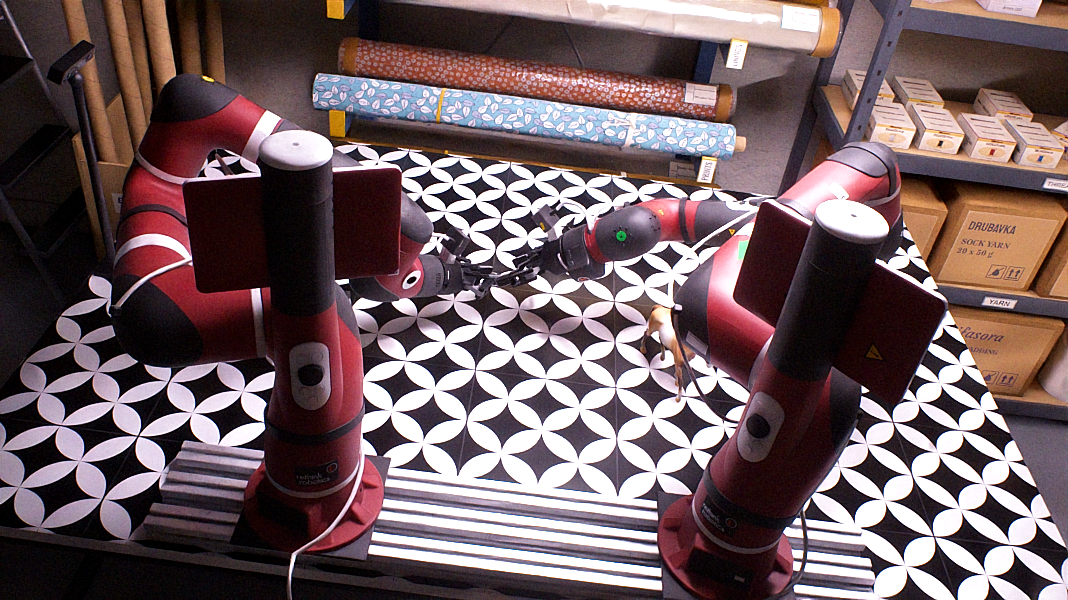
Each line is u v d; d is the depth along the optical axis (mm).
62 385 1548
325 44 2722
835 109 2495
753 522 1215
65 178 3079
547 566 1316
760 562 1259
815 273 1014
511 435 1567
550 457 1535
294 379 1148
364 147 2337
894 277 1003
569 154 2632
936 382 1804
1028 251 2491
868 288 1030
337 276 1142
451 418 1585
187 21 2620
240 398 1570
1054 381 2813
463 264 1760
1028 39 2106
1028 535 1499
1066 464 2755
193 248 1055
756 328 1209
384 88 2356
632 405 1659
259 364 1644
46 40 2775
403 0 2189
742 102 2738
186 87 1391
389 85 2363
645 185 2329
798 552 1374
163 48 2320
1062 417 2812
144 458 1440
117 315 1120
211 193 1017
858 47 2608
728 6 2144
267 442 1239
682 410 1662
